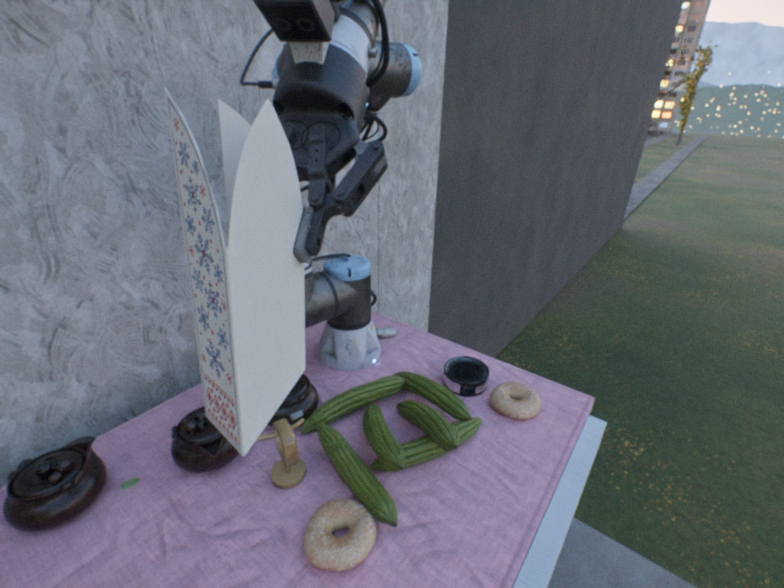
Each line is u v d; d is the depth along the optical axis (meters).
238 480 0.556
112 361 0.674
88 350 0.640
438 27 1.100
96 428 0.684
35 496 0.468
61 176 0.552
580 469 0.590
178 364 0.771
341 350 0.772
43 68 0.508
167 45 0.607
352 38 0.335
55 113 0.529
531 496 0.544
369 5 0.356
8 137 0.500
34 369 0.590
